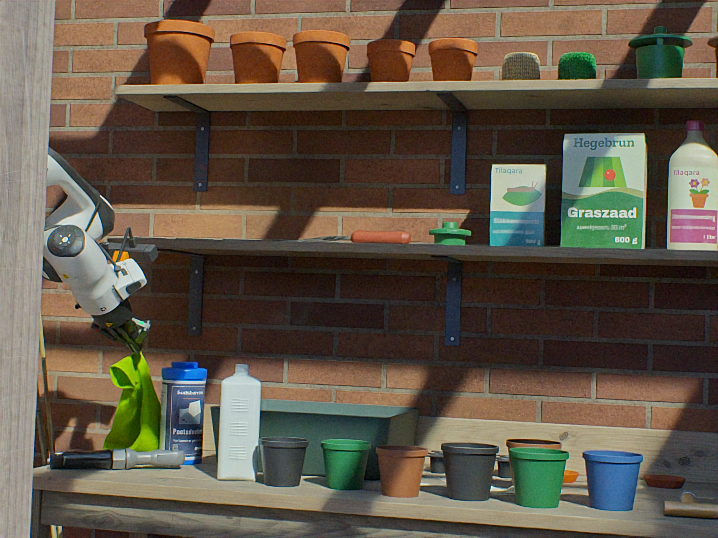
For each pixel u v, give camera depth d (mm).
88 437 2750
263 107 2637
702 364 2432
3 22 808
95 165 2778
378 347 2596
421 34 2606
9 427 829
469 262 2557
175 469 2320
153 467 2338
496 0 2570
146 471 2276
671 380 2445
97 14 2796
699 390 2431
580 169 2381
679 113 2466
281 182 2667
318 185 2646
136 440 2368
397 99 2482
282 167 2668
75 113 2797
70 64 2806
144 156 2750
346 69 2643
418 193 2591
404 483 2058
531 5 2551
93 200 2253
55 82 2813
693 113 2460
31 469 859
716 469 2392
